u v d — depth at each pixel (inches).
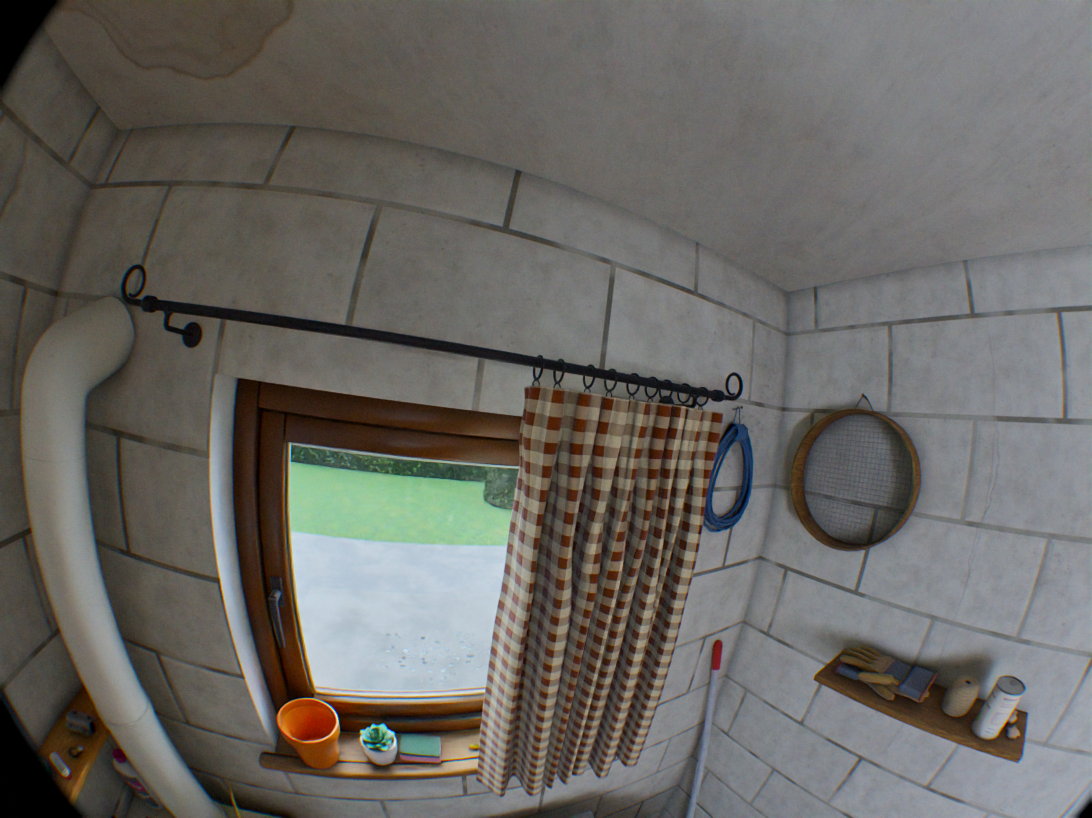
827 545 27.72
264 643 17.68
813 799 17.87
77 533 5.52
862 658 20.30
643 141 19.27
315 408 21.14
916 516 22.17
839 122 13.04
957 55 5.11
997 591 13.13
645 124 17.67
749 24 9.22
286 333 17.40
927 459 22.26
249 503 18.51
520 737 21.23
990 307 17.28
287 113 14.60
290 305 17.43
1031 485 12.78
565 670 21.19
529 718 20.46
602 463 20.97
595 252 26.76
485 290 23.10
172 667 10.54
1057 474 10.67
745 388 34.58
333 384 18.89
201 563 13.83
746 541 35.57
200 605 13.26
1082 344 9.04
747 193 22.44
